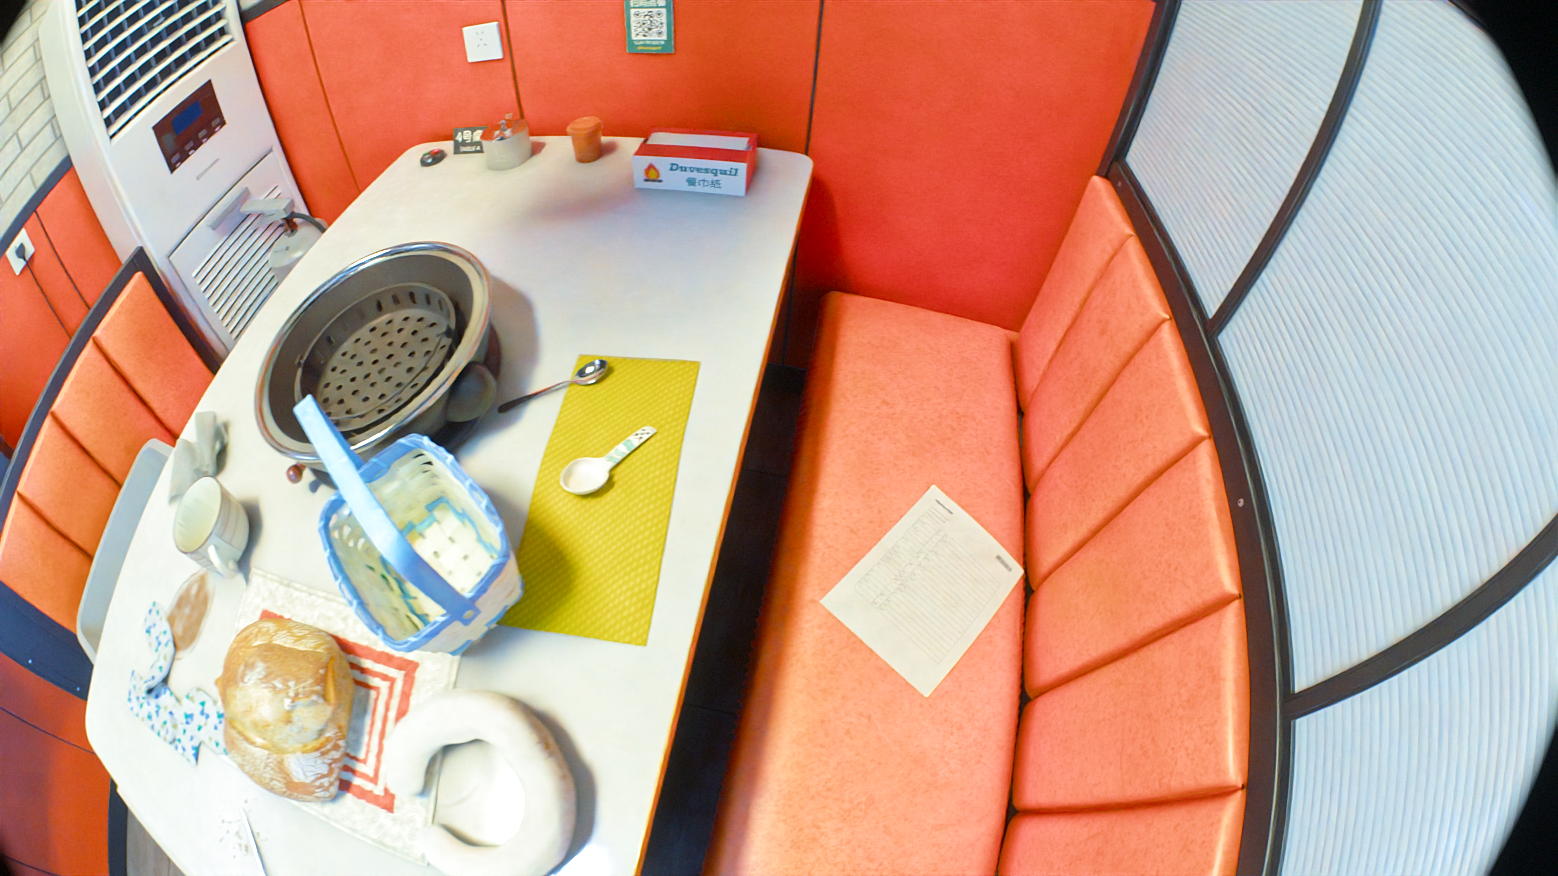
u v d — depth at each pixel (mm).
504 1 784
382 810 392
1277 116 341
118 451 680
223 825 329
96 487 610
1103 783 482
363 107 990
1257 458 419
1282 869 202
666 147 867
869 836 652
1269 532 380
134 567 475
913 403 1038
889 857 633
